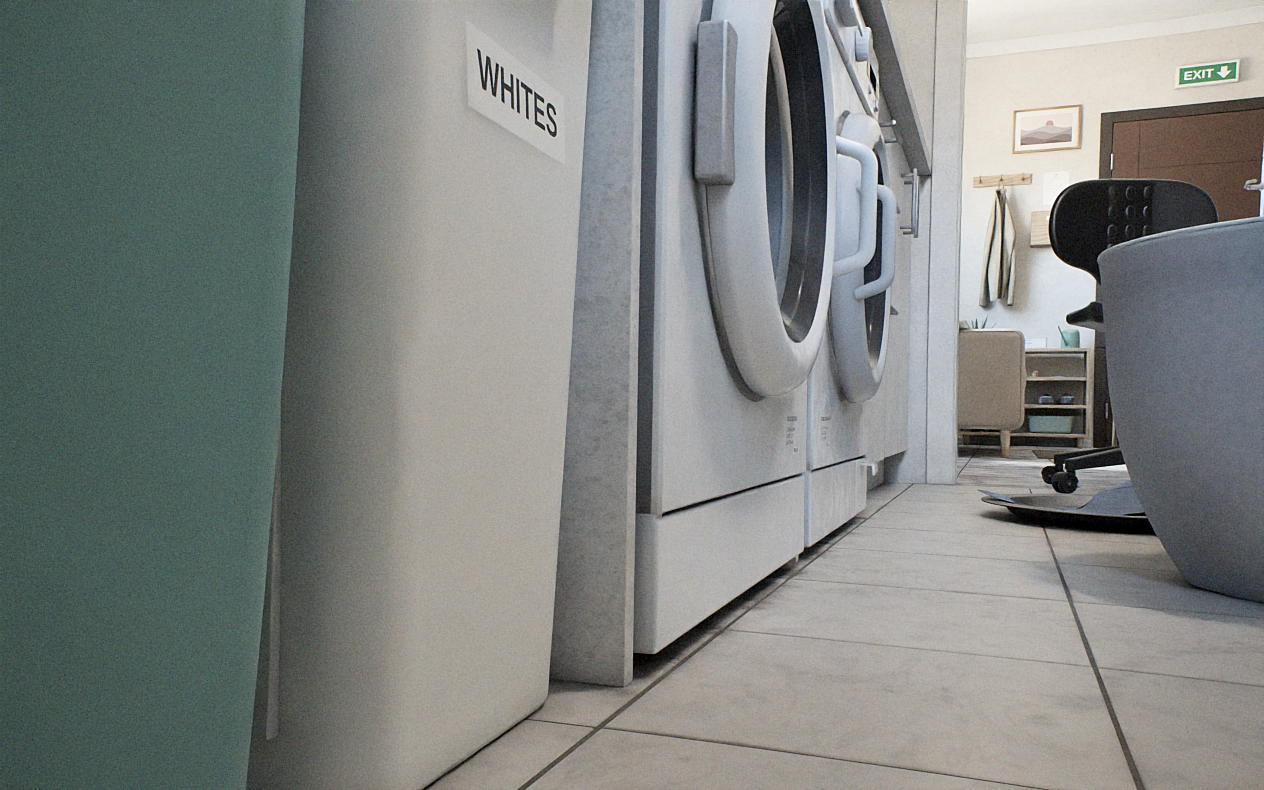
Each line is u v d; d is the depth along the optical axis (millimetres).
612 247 729
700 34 798
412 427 495
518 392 604
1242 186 6436
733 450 949
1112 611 1055
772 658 814
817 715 667
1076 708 703
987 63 6933
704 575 867
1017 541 1614
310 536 482
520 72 587
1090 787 557
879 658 824
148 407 330
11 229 286
